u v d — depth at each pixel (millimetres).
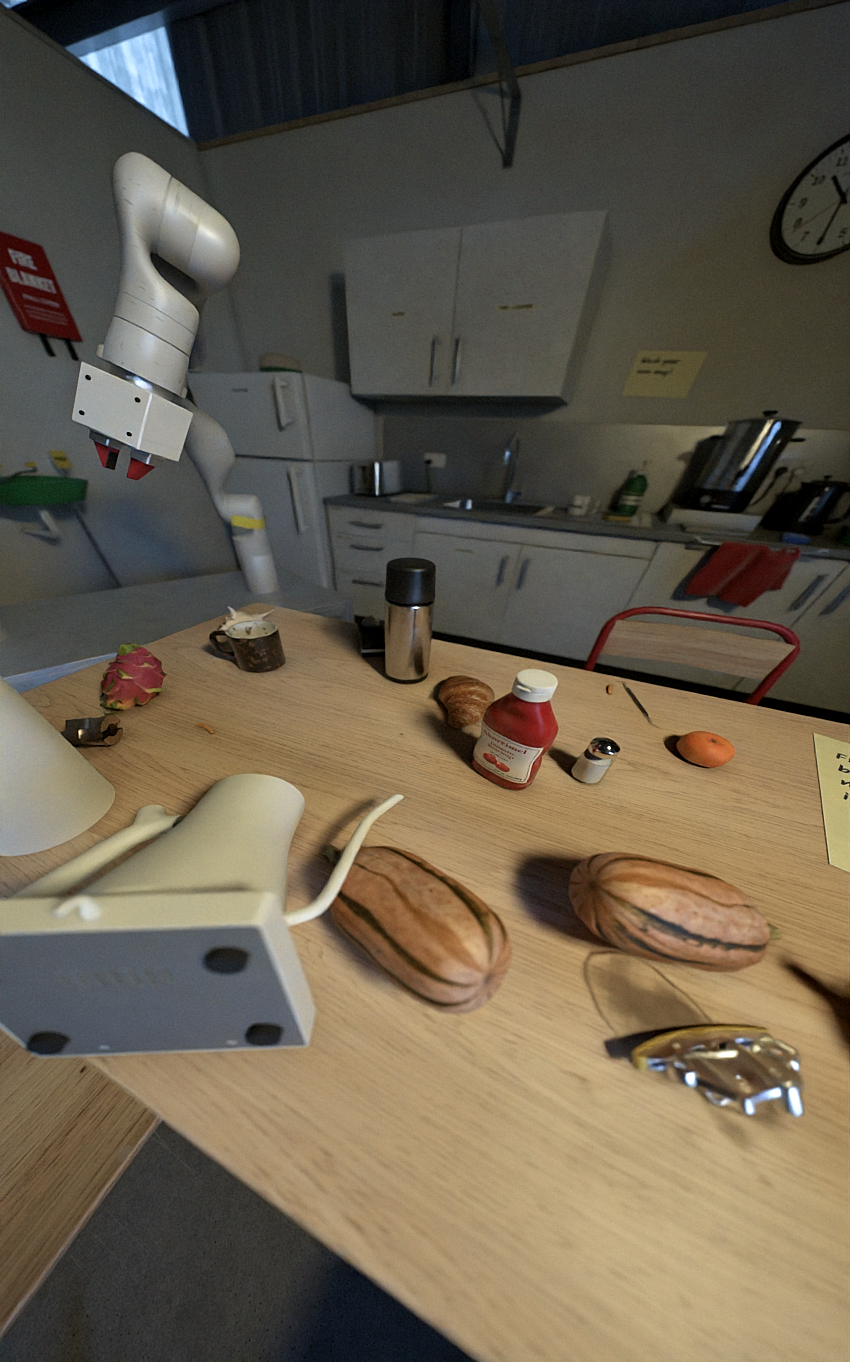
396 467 1894
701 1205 214
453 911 256
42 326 1346
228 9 1477
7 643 814
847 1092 256
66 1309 488
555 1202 213
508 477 1947
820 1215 213
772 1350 180
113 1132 376
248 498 971
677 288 1358
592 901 284
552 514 1642
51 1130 375
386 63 1425
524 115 1243
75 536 1683
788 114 1083
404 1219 206
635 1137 235
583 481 1838
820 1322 186
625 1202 214
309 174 1510
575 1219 208
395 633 589
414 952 240
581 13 1235
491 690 603
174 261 392
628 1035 276
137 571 1969
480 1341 179
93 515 1714
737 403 1488
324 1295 504
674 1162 227
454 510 1606
